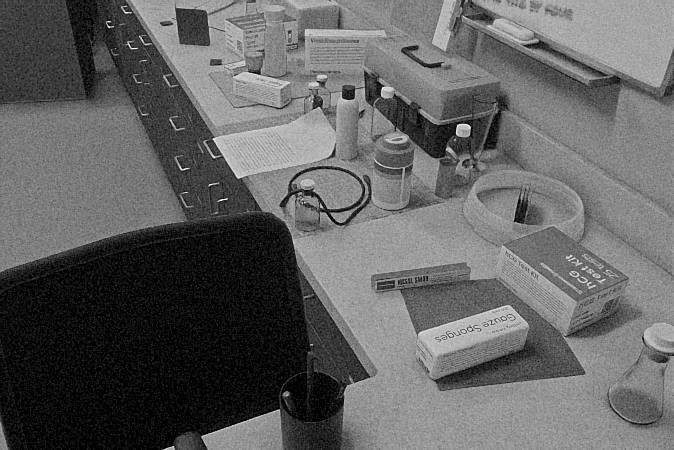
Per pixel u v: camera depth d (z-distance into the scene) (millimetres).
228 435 854
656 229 1170
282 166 1455
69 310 838
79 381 884
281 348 1006
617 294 1042
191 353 959
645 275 1161
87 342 869
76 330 854
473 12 1553
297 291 955
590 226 1288
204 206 2165
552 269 1046
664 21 1067
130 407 953
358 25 2085
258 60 1795
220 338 965
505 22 1378
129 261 860
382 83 1629
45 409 867
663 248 1165
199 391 1001
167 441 1029
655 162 1164
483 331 949
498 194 1381
